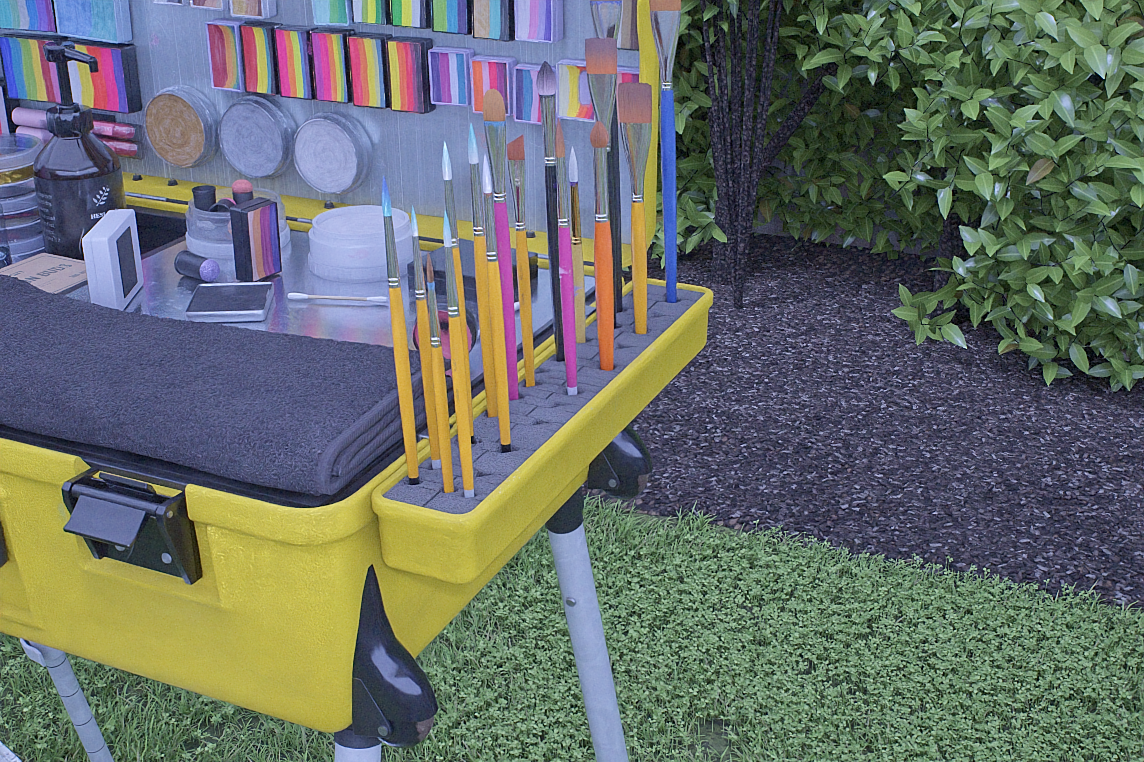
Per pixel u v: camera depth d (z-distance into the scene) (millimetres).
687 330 983
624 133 902
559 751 1836
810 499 2494
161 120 1208
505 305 836
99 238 956
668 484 2537
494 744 1859
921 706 1946
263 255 1042
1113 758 1866
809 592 2185
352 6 1090
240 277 1038
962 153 2852
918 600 2166
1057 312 2848
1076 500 2488
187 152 1209
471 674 2004
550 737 1878
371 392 798
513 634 2093
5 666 2029
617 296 983
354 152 1140
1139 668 2044
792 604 2166
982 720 1906
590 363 904
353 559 759
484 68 1068
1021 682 2003
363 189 1170
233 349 861
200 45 1184
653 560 2315
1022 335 2805
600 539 2375
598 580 2224
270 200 1037
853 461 2623
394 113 1131
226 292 1001
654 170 1050
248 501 740
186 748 1890
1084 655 2057
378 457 789
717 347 3109
